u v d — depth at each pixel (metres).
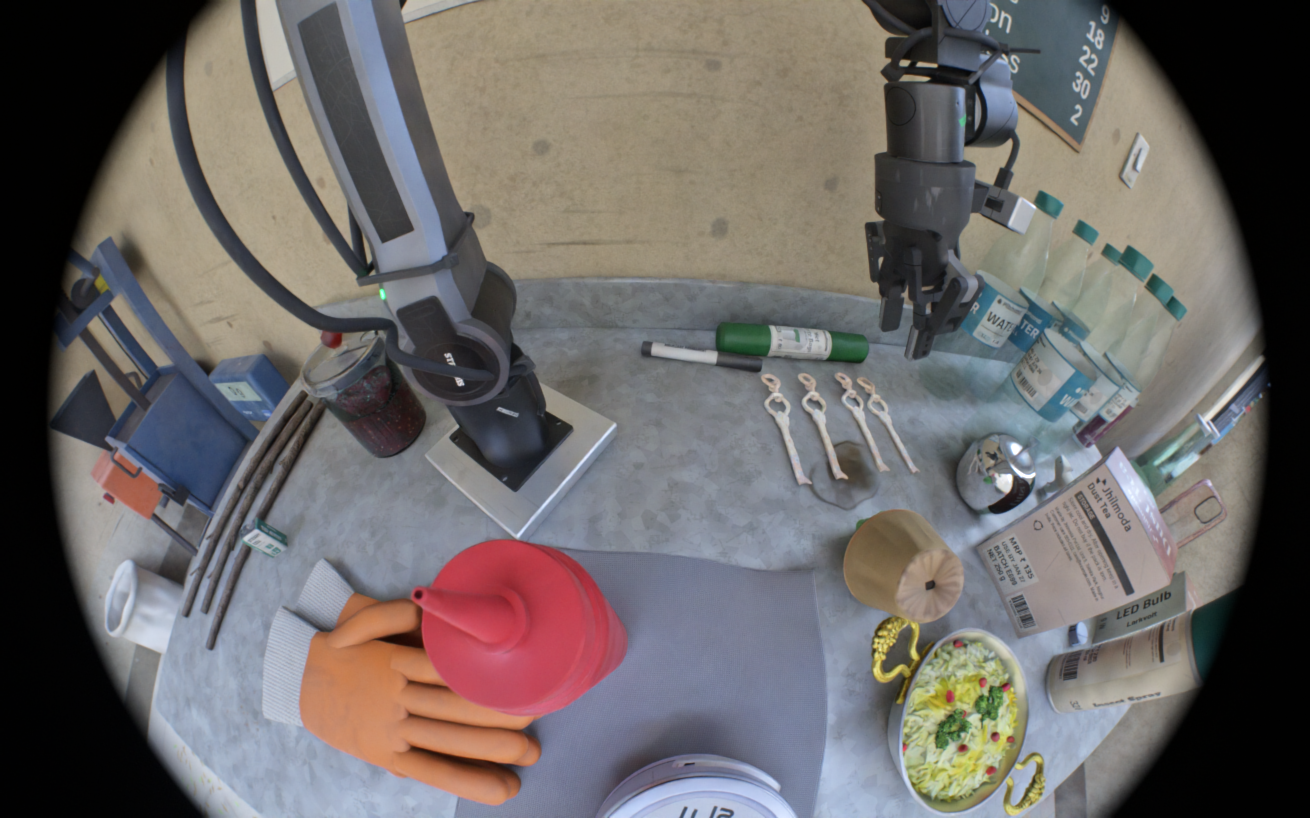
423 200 0.114
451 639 0.063
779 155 0.289
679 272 0.407
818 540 0.254
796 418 0.340
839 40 0.184
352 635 0.148
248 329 0.398
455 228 0.143
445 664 0.059
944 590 0.142
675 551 0.248
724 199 0.333
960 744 0.104
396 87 0.076
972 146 0.139
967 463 0.258
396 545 0.230
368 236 0.112
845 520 0.265
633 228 0.361
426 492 0.265
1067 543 0.143
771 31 0.189
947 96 0.106
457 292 0.142
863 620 0.208
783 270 0.400
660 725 0.164
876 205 0.196
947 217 0.155
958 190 0.141
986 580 0.215
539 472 0.266
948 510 0.267
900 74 0.119
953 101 0.107
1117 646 0.085
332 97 0.062
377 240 0.115
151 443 0.259
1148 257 0.225
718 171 0.308
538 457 0.271
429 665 0.143
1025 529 0.185
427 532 0.241
